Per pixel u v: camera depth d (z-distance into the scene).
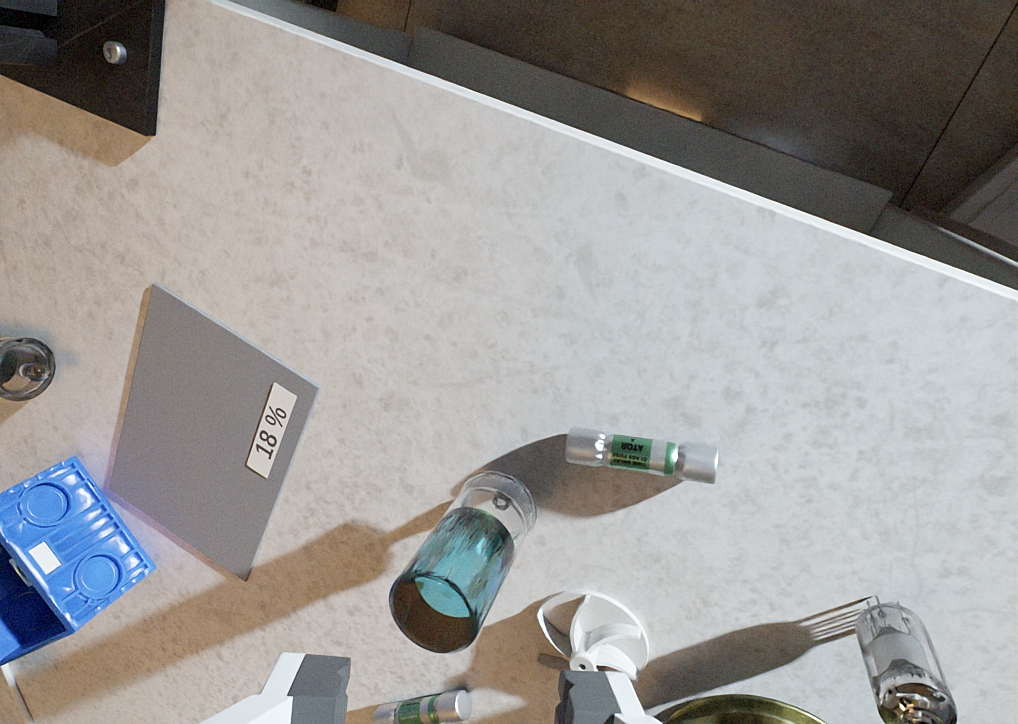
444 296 0.238
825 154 0.837
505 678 0.291
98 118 0.260
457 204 0.224
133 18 0.233
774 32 0.811
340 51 0.219
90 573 0.320
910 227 0.566
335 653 0.322
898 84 0.789
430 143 0.220
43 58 0.245
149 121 0.247
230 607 0.336
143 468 0.318
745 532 0.231
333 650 0.322
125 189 0.268
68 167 0.273
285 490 0.296
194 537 0.324
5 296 0.312
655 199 0.203
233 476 0.300
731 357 0.212
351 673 0.323
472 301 0.235
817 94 0.819
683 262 0.207
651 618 0.256
